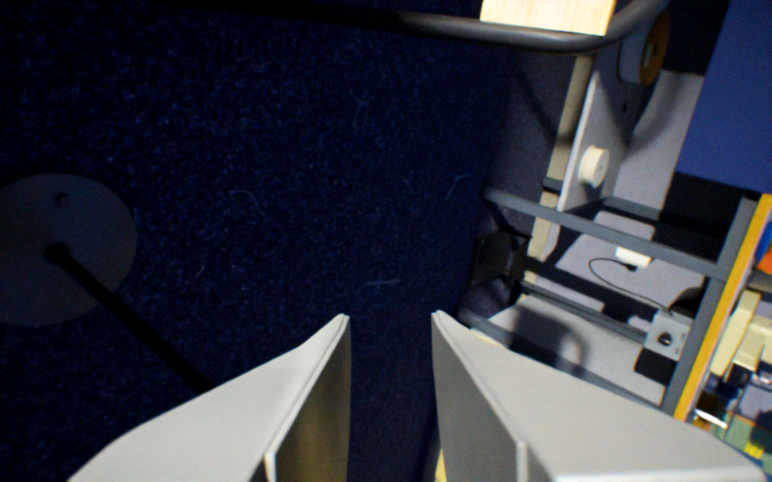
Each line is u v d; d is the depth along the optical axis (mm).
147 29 908
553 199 2458
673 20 2034
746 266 1454
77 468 1086
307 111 1239
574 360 2043
